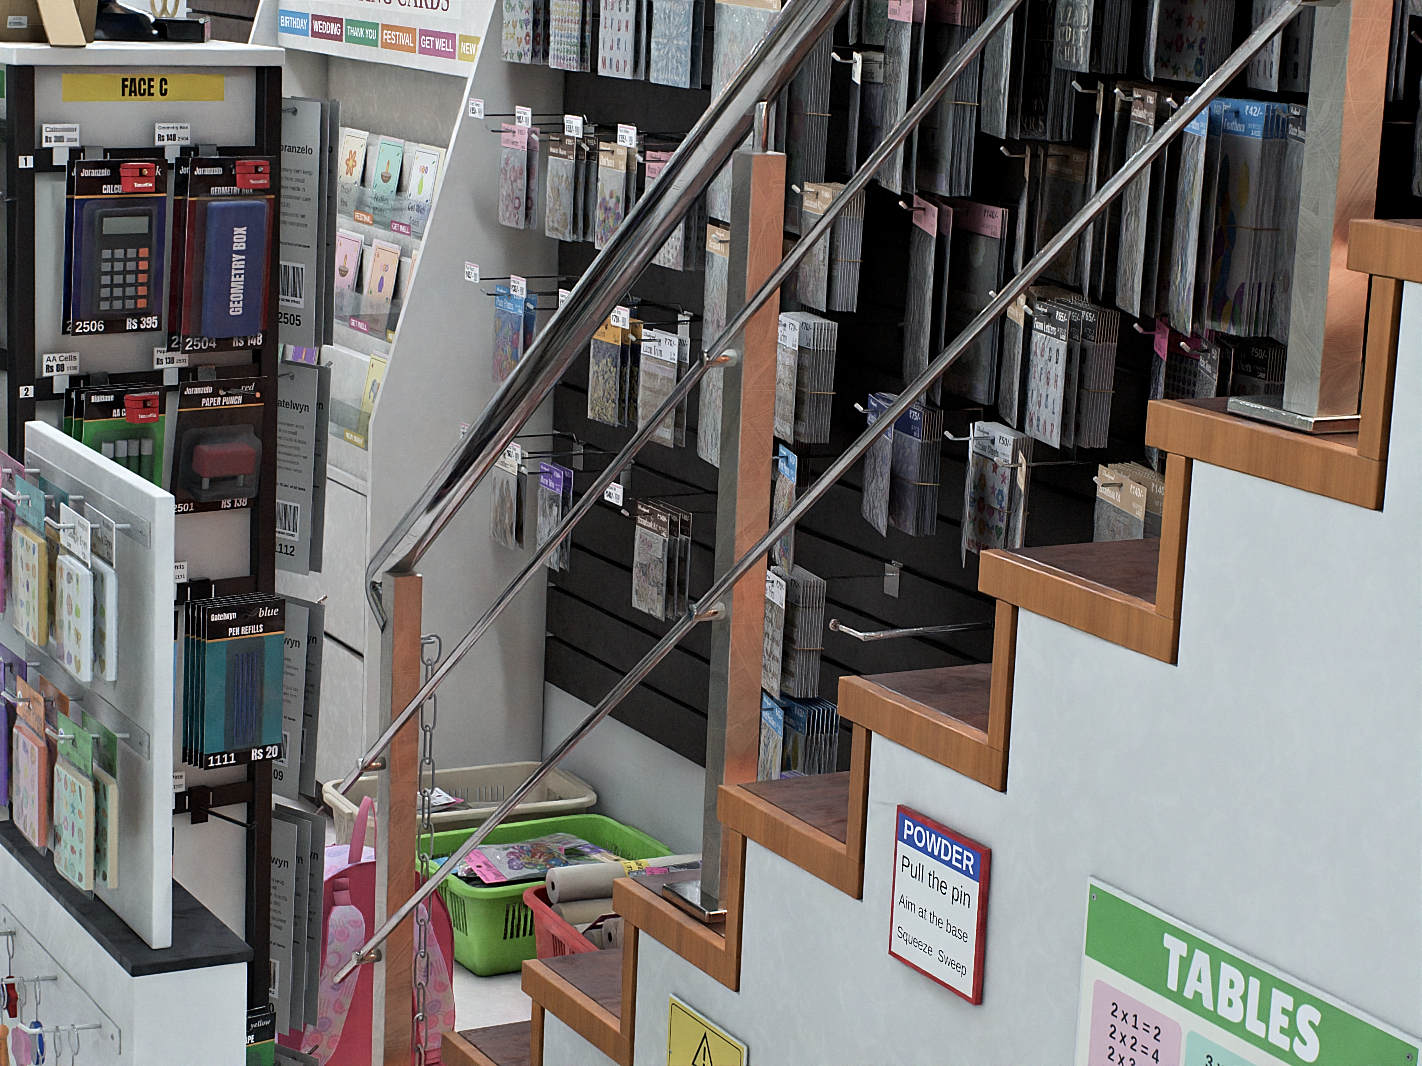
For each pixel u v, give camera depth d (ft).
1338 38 7.202
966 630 13.917
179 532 11.355
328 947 14.296
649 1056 10.368
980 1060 8.552
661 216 10.289
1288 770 7.286
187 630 11.198
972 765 8.483
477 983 17.085
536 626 19.415
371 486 18.653
